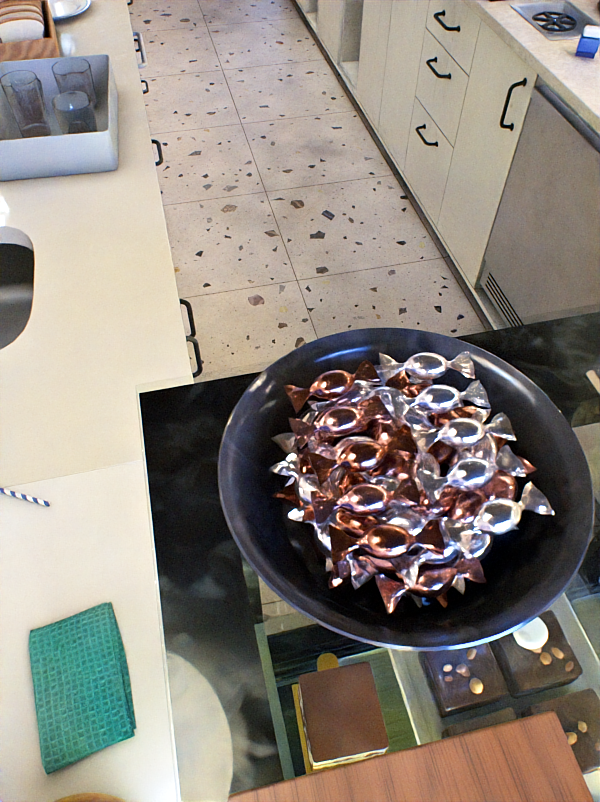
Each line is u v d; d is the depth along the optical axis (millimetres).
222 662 353
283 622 1593
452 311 2302
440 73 2178
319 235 2576
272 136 3056
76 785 605
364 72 2926
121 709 638
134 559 748
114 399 899
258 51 3640
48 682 653
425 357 380
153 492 420
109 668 663
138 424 872
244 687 345
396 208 2695
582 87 1494
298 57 3594
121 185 1231
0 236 1169
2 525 775
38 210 1179
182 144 3006
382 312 2296
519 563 353
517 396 398
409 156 2581
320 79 3428
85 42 1634
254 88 3360
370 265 2460
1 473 821
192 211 2673
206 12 3986
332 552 307
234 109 3218
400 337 424
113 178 1246
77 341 970
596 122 1420
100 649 674
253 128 3102
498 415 361
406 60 2438
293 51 3642
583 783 286
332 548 309
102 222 1157
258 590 667
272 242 2546
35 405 892
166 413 461
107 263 1085
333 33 3279
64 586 727
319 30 3519
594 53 1579
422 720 551
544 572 327
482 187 2034
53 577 734
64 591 724
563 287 1699
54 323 994
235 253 2501
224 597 376
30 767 614
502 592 337
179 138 3040
